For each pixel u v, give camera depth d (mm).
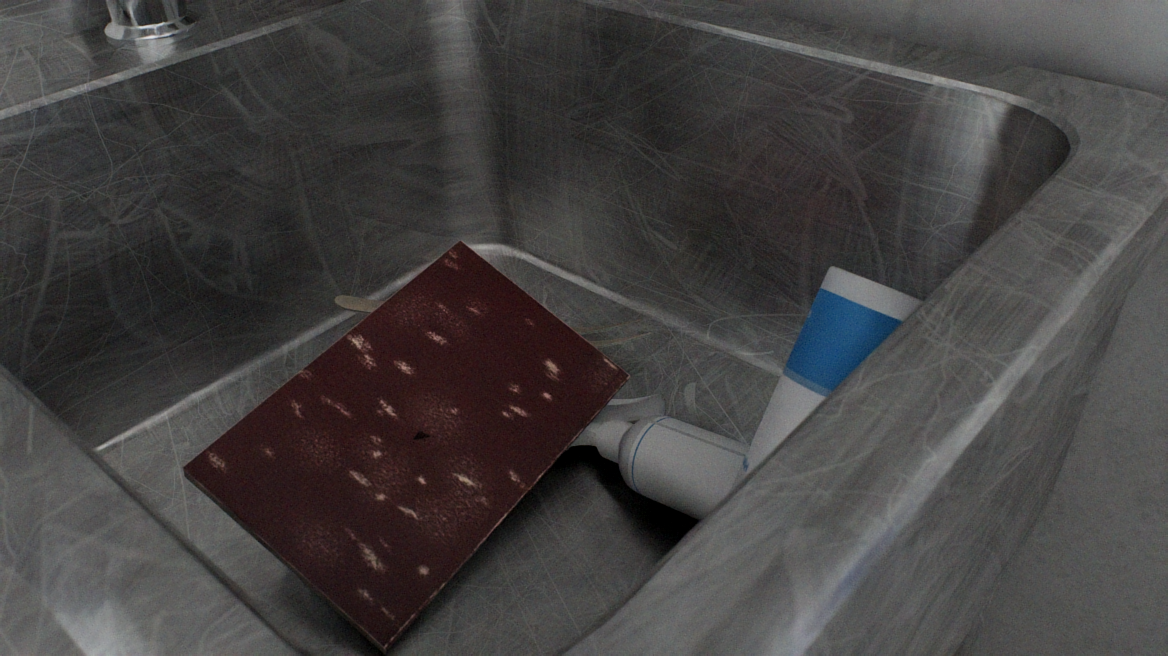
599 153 628
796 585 215
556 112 639
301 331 647
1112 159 381
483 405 519
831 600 213
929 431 255
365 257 669
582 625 452
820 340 379
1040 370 298
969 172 465
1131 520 588
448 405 513
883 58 479
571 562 483
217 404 595
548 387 536
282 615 463
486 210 719
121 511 244
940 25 523
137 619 217
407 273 703
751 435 554
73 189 504
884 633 300
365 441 489
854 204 516
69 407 542
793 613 209
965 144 460
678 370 606
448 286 555
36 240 498
